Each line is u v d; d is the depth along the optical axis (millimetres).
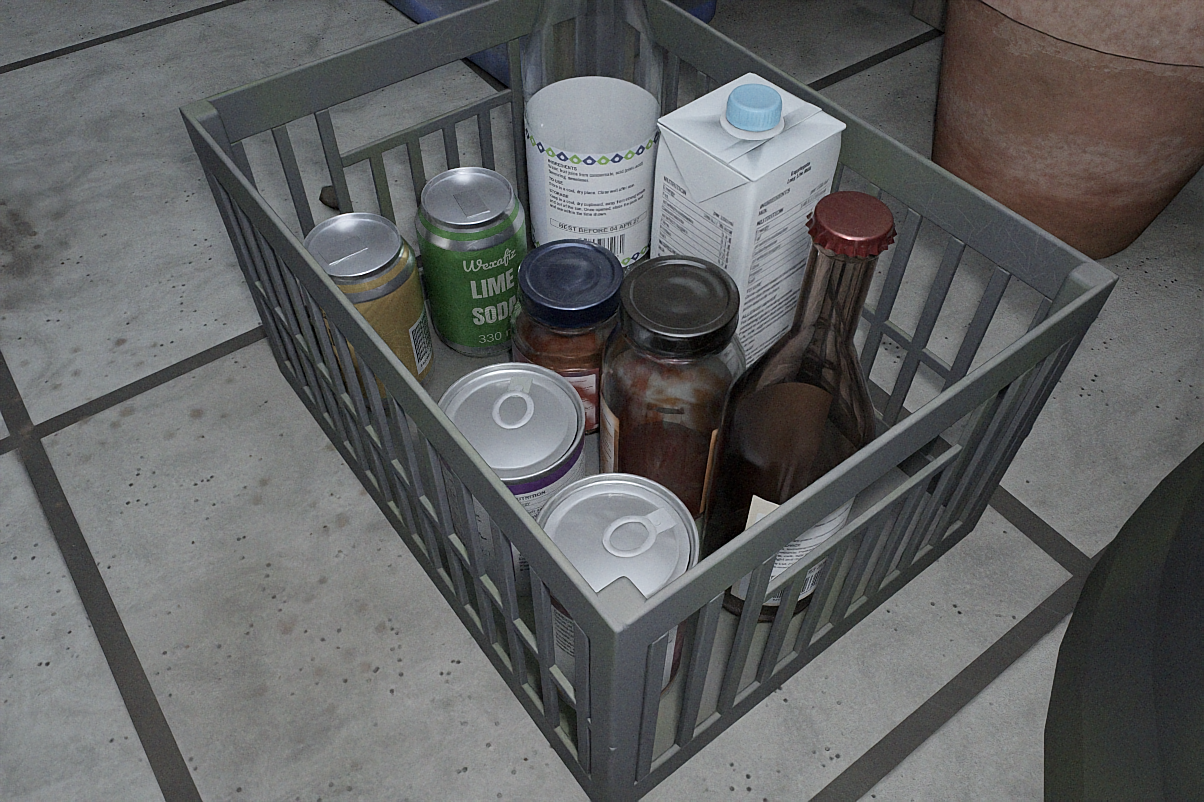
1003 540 543
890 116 823
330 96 513
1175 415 605
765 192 448
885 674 490
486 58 841
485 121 591
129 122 807
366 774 454
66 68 863
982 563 533
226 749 462
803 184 468
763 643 492
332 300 388
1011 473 574
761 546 319
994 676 490
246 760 458
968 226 439
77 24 916
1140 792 374
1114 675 418
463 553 420
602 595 293
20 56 877
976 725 471
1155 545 449
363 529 544
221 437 586
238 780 452
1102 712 415
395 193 747
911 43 906
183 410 600
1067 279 396
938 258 702
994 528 548
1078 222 656
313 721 471
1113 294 678
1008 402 409
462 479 352
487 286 565
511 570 368
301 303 461
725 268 485
